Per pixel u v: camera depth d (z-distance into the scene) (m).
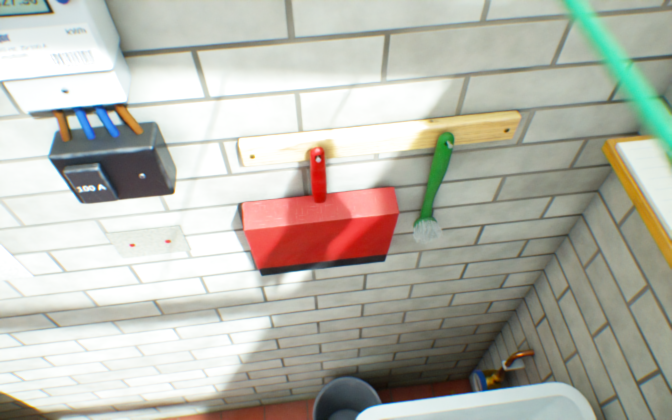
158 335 1.178
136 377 1.387
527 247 1.050
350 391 1.610
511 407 0.961
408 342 1.437
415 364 1.612
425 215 0.851
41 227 0.790
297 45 0.574
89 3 0.459
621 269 0.861
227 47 0.565
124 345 1.200
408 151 0.750
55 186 0.717
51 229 0.797
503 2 0.563
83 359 1.239
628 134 0.784
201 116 0.644
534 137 0.761
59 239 0.822
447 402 0.927
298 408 1.762
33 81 0.515
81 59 0.492
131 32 0.536
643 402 0.838
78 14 0.454
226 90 0.614
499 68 0.641
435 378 1.770
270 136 0.680
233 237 0.882
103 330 1.119
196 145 0.685
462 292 1.198
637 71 0.675
